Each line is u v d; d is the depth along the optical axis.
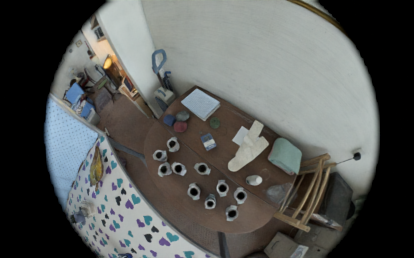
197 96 0.802
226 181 0.578
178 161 0.626
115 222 0.366
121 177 0.493
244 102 0.733
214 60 0.592
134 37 0.543
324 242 0.368
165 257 0.312
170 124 0.685
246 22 0.301
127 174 0.551
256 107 0.693
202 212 0.508
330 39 0.135
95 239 0.247
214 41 0.474
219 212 0.507
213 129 0.708
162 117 0.751
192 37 0.517
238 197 0.526
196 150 0.653
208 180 0.582
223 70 0.620
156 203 1.117
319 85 0.300
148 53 0.764
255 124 0.718
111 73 0.962
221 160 0.627
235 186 0.565
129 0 0.247
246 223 0.473
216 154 0.642
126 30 0.442
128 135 1.501
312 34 0.176
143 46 0.672
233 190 0.557
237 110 0.768
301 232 0.797
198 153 0.646
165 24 0.497
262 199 0.527
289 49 0.290
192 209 0.514
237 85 0.651
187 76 0.901
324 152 0.494
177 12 0.382
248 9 0.243
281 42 0.289
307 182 0.677
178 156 0.638
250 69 0.500
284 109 0.544
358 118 0.200
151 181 1.233
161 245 0.347
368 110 0.134
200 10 0.333
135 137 1.487
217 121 0.674
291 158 0.530
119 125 1.583
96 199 0.405
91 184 0.443
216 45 0.491
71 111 0.297
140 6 0.356
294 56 0.298
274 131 0.742
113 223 0.359
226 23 0.349
